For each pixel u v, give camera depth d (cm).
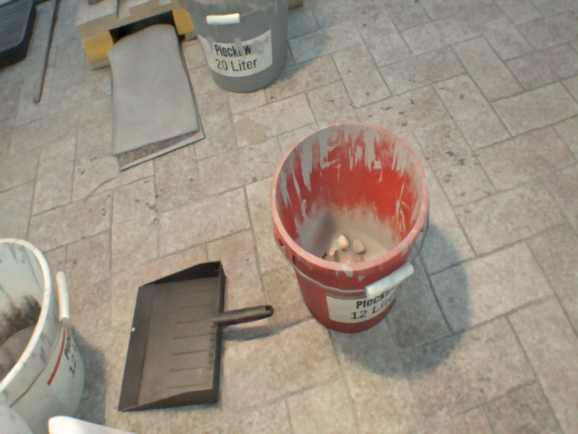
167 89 149.0
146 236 118.3
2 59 170.7
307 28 160.4
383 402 88.6
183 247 114.9
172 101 145.3
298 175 97.8
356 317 91.3
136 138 137.9
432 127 126.9
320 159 99.7
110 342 103.0
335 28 158.3
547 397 84.9
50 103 155.5
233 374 95.4
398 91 136.7
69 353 90.8
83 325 106.2
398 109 132.5
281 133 133.2
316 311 95.9
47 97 157.8
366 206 105.7
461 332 94.2
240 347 98.4
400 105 133.3
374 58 146.7
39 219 126.4
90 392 97.0
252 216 117.6
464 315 96.2
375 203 103.7
